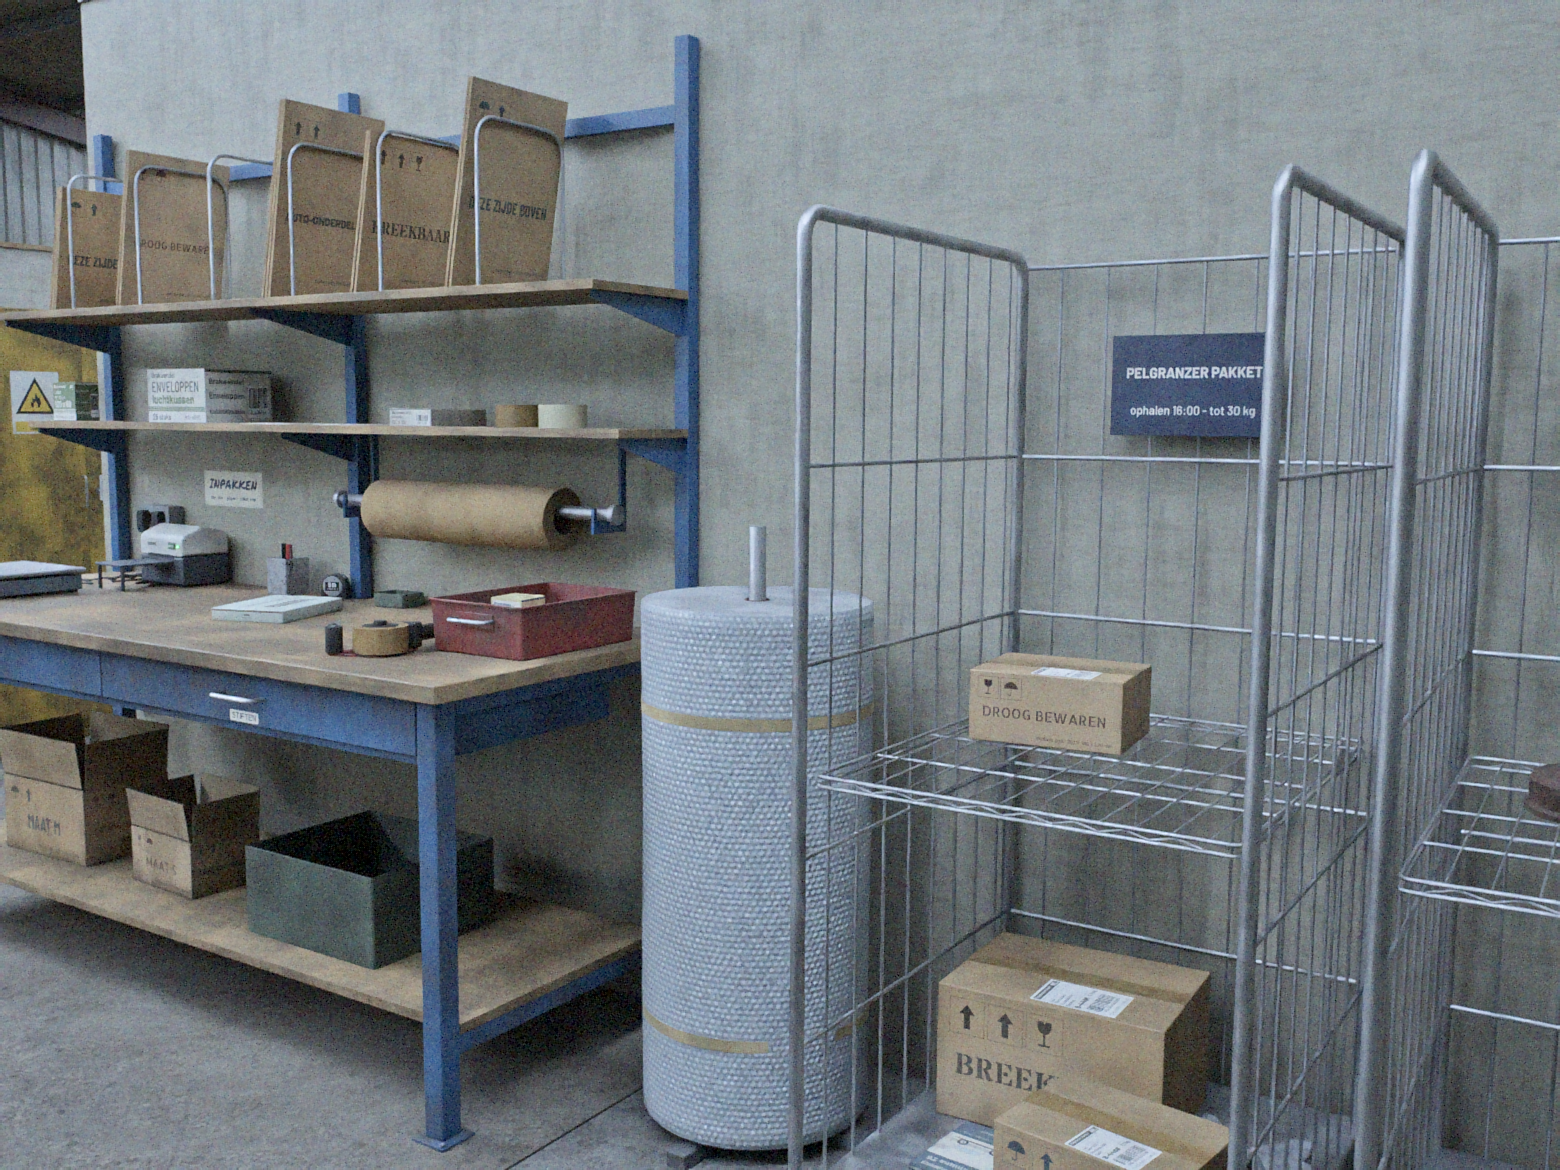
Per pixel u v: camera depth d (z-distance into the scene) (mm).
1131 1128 2192
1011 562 2809
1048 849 2868
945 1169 2363
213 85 4047
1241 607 2583
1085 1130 2184
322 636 3196
